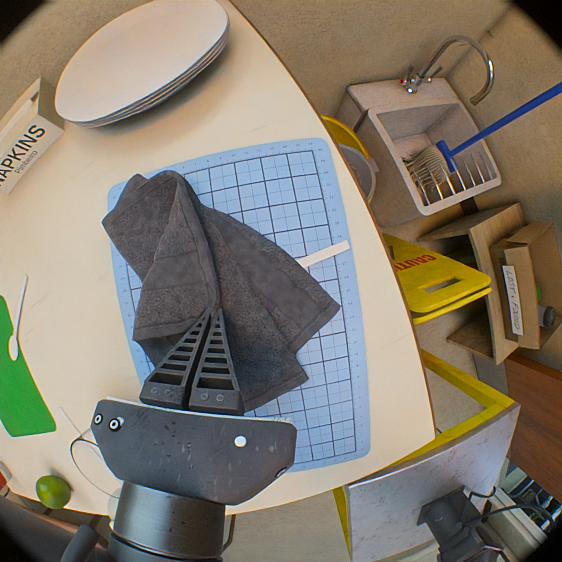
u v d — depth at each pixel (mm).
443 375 491
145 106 174
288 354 213
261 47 208
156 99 174
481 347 769
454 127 714
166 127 214
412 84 566
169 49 167
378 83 609
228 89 212
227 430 110
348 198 223
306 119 216
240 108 214
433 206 640
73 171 214
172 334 210
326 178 219
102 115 159
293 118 216
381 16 308
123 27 157
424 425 241
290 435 112
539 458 523
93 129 211
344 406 234
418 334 993
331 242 223
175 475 87
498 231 608
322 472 242
